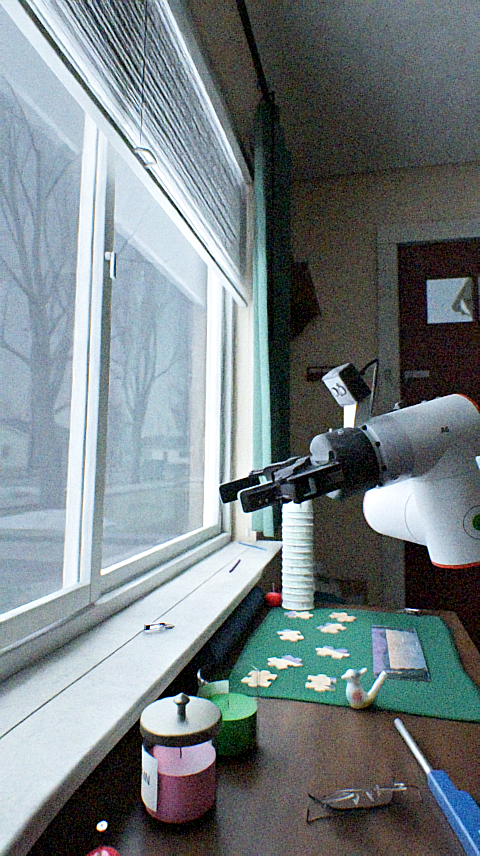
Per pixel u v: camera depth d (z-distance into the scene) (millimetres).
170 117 1087
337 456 529
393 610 1221
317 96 1987
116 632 810
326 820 500
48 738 494
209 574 1219
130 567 1035
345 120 2129
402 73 1851
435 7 1587
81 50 736
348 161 2429
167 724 505
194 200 1236
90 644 755
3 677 622
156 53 1009
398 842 479
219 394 1708
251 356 1768
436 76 1861
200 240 1263
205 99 1334
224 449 1721
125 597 952
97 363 876
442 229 2377
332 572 2350
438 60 1786
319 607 1234
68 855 465
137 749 619
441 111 2053
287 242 1779
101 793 536
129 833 483
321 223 2535
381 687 797
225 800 526
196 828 488
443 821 507
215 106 1426
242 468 1734
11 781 431
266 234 1472
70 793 441
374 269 2450
